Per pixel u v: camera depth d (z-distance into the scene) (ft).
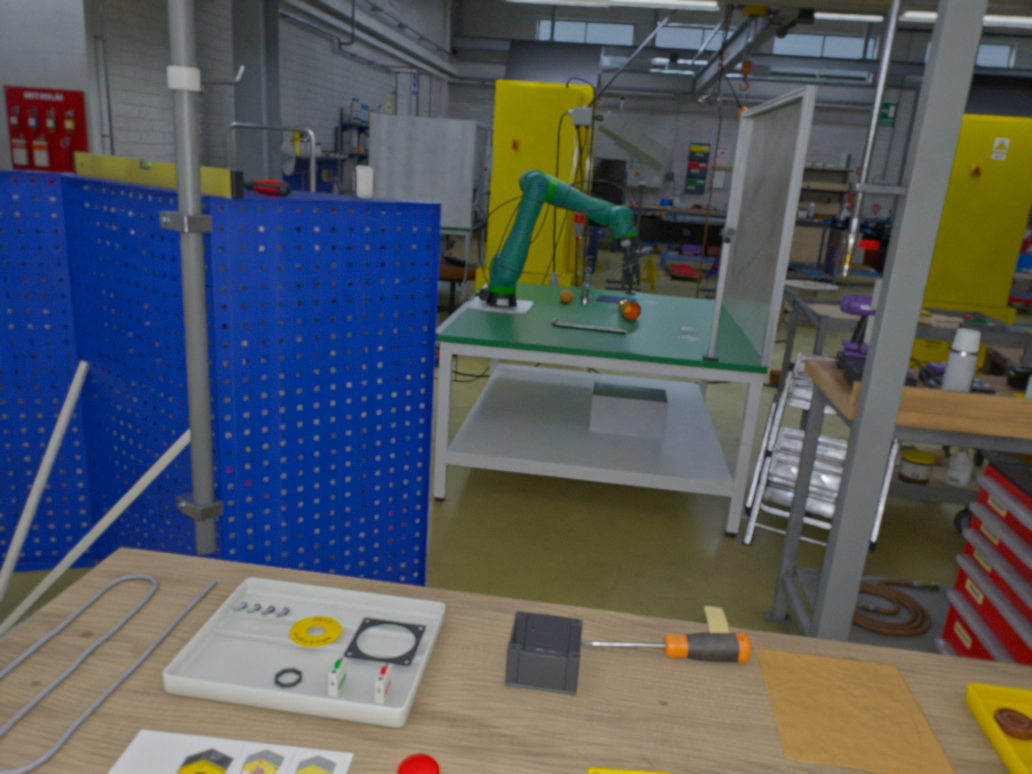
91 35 14.038
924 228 5.782
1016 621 5.324
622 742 2.590
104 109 14.596
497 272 11.538
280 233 5.070
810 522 10.211
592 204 11.977
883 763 2.580
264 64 17.901
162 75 16.307
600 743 2.578
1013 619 5.353
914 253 5.838
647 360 9.967
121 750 2.403
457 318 11.307
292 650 2.911
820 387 7.351
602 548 9.940
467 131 22.628
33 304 6.097
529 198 11.237
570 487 11.719
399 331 5.805
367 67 29.088
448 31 40.303
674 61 40.578
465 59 42.554
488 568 9.259
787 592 8.180
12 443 6.353
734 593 9.109
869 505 6.412
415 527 6.392
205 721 2.547
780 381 12.308
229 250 4.905
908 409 6.374
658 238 29.809
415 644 2.952
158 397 5.575
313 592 3.228
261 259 5.041
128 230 5.398
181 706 2.605
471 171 22.955
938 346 19.480
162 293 5.280
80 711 2.550
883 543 10.649
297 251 5.171
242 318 5.070
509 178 18.476
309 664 2.841
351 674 2.804
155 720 2.535
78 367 6.131
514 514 10.702
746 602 8.937
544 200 11.349
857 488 6.386
